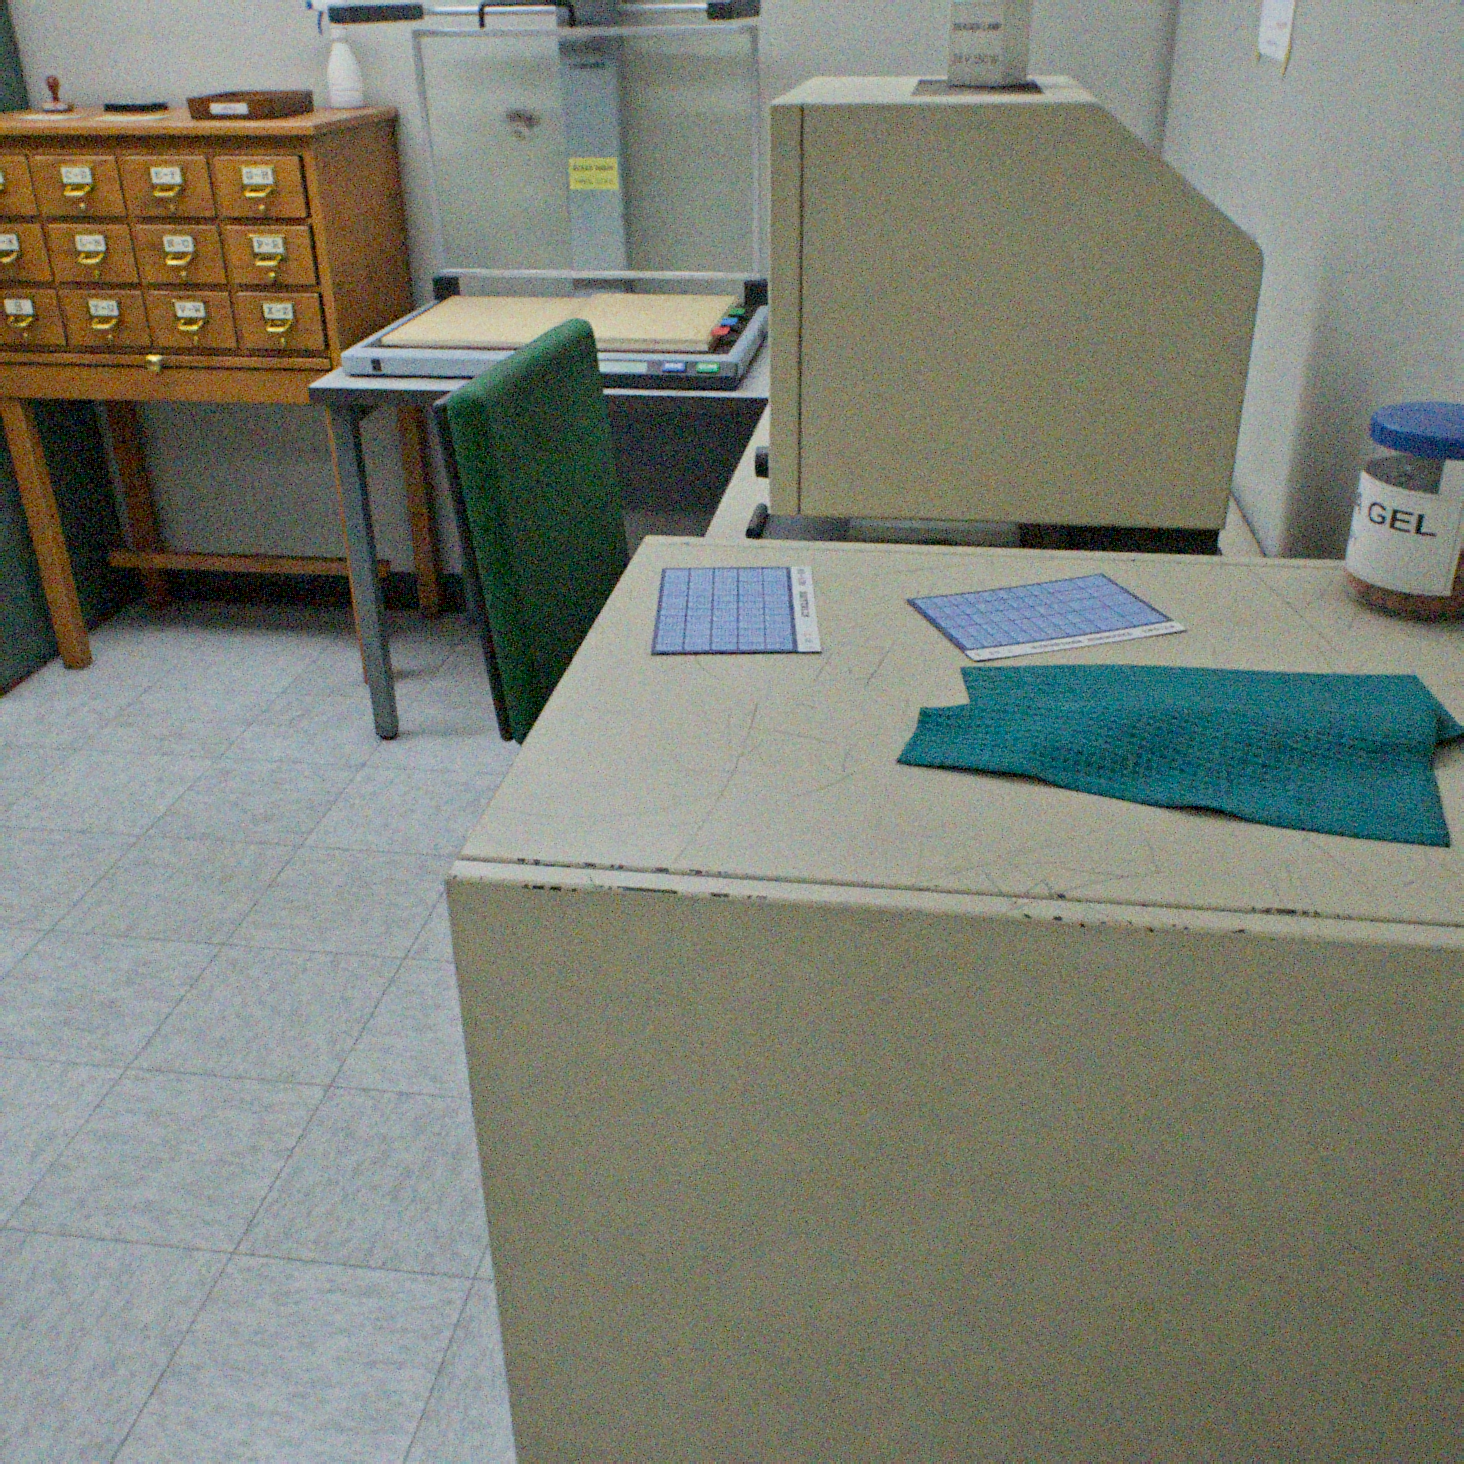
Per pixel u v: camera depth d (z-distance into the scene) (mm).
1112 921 633
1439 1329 709
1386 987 625
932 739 781
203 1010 2188
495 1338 1647
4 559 3169
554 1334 801
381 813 2711
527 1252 774
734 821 712
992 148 1241
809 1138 710
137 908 2437
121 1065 2077
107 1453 1522
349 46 2963
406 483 3396
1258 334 1903
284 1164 1897
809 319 1328
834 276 1307
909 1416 791
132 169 2760
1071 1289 731
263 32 3041
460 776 2836
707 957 669
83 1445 1531
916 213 1273
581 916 669
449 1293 1705
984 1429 787
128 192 2787
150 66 3105
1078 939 636
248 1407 1570
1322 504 1539
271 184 2733
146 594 3631
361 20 2520
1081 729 766
